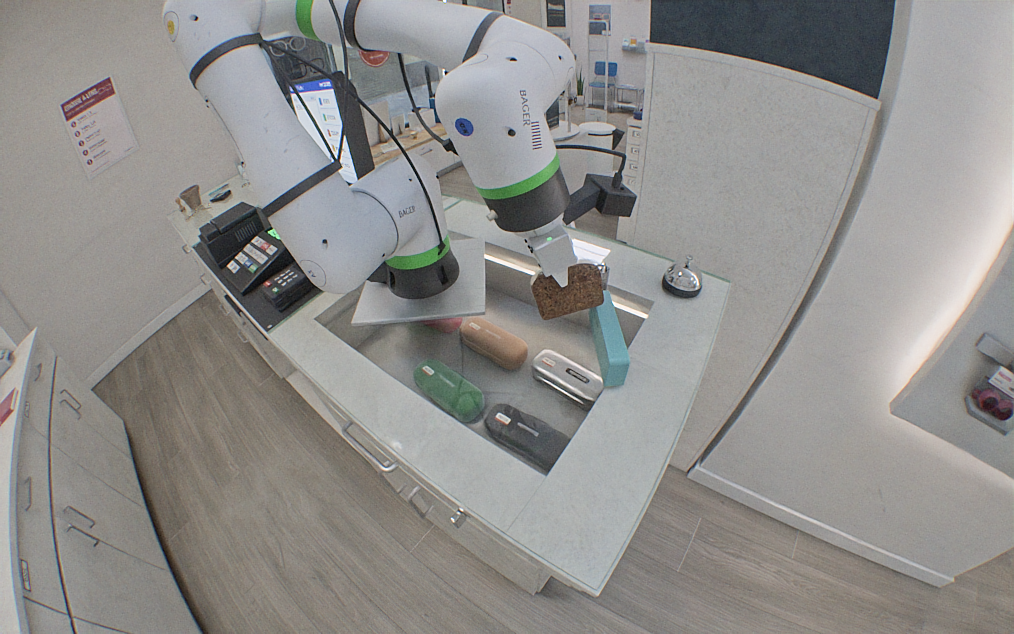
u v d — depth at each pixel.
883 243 0.463
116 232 1.753
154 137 1.743
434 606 1.023
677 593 0.968
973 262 0.322
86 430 1.027
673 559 1.058
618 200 0.427
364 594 1.050
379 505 1.306
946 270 0.378
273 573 1.082
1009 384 0.247
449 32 0.368
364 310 0.695
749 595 0.899
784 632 0.761
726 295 0.671
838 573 0.840
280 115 0.378
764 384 0.840
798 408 0.800
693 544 1.083
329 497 1.331
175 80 1.676
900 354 0.526
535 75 0.327
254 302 0.780
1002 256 0.238
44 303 1.370
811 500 0.924
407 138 3.331
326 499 1.324
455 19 0.361
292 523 1.242
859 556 0.851
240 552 1.130
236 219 0.904
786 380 0.786
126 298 1.964
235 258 0.901
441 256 0.684
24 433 0.570
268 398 1.720
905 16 0.225
